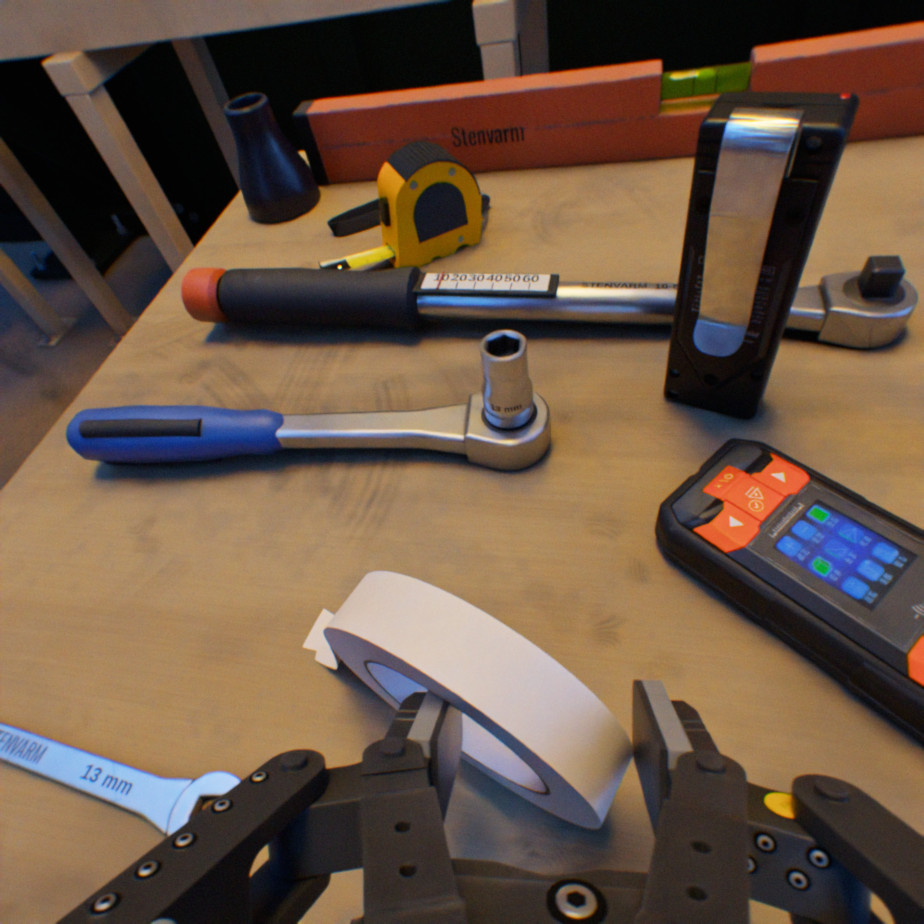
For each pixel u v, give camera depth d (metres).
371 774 0.112
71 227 2.164
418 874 0.080
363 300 0.341
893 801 0.181
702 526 0.220
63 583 0.287
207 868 0.089
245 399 0.349
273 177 0.454
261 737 0.225
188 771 0.222
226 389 0.358
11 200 2.401
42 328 1.953
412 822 0.090
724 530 0.216
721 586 0.220
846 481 0.250
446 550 0.262
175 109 1.671
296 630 0.251
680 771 0.110
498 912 0.081
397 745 0.119
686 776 0.108
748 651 0.214
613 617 0.231
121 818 0.216
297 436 0.294
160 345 0.399
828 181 0.190
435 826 0.089
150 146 1.767
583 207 0.415
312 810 0.111
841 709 0.198
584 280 0.364
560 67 1.665
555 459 0.283
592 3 1.543
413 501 0.282
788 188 0.194
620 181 0.428
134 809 0.212
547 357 0.327
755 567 0.208
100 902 0.083
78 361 1.871
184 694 0.241
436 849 0.084
